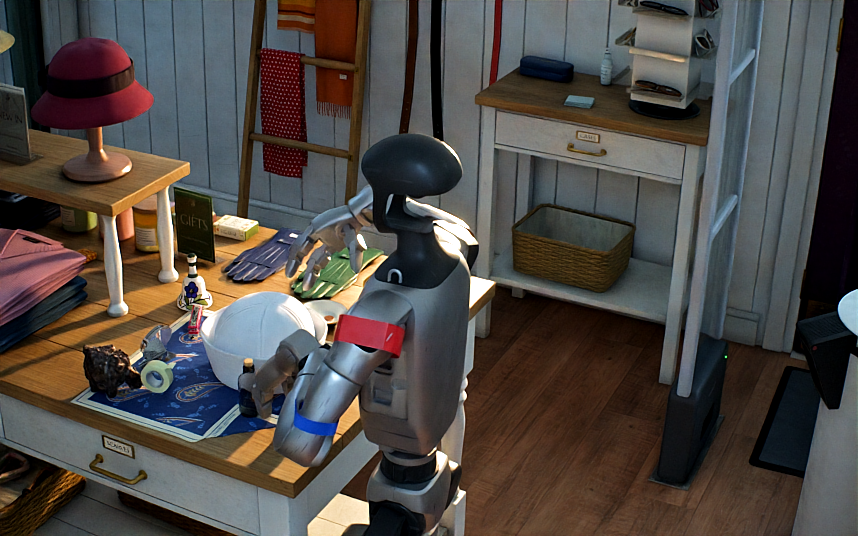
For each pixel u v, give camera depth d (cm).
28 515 264.7
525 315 410.5
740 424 352.6
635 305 370.7
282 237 269.6
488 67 401.0
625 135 347.7
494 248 426.3
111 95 226.7
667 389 369.7
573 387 370.0
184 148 471.0
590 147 354.0
